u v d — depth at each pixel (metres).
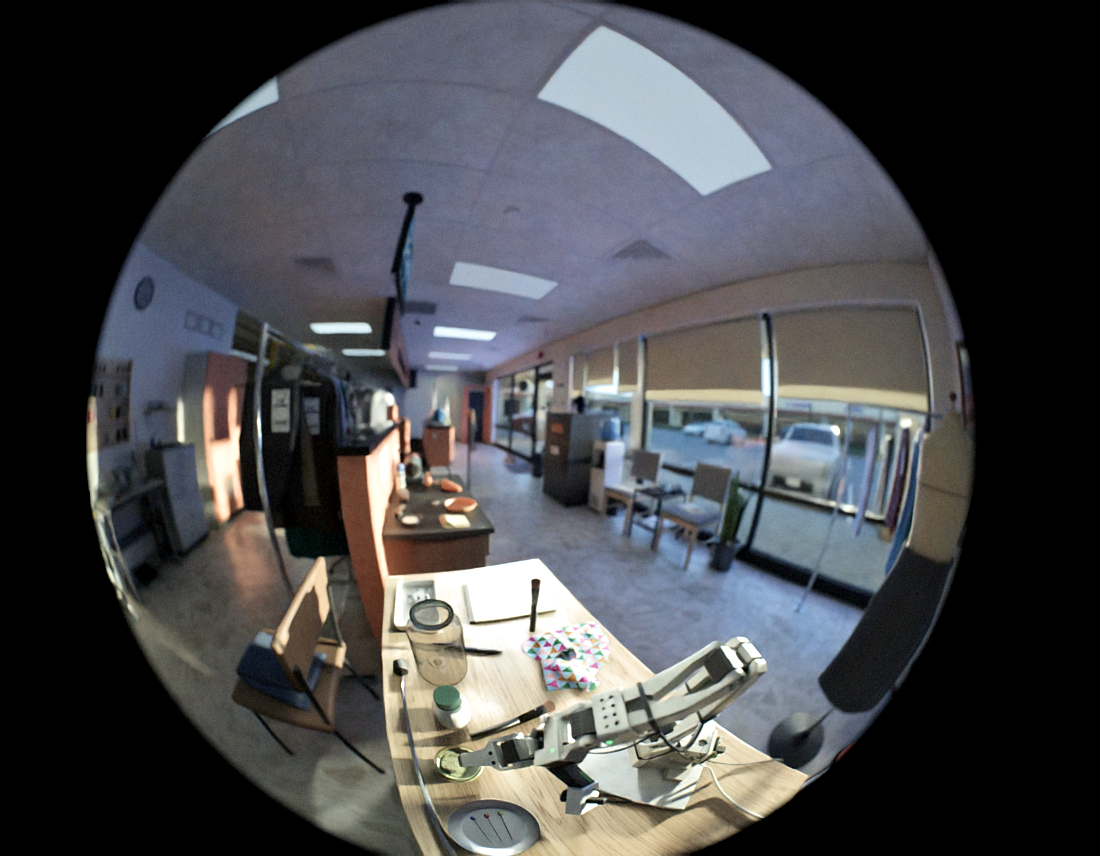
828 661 0.477
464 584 0.615
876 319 0.661
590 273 2.405
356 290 2.574
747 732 0.391
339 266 1.929
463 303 3.369
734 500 1.882
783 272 1.395
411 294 2.940
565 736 0.143
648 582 1.878
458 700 0.235
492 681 0.336
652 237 1.615
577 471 3.697
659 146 0.712
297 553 1.015
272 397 0.657
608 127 0.665
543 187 1.224
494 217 1.564
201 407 1.291
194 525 1.031
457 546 1.069
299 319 3.090
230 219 0.574
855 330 0.892
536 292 2.988
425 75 0.287
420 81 0.317
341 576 1.603
